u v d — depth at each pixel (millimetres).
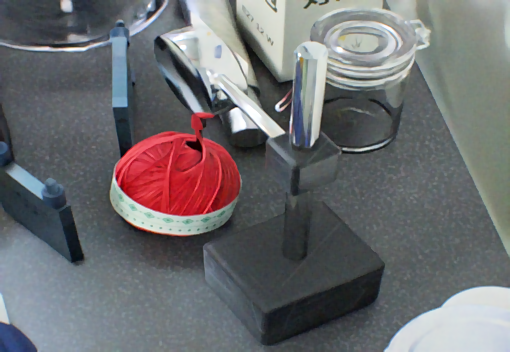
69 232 655
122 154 733
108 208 711
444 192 721
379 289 657
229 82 579
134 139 747
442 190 722
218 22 777
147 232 700
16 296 669
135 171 657
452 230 702
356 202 716
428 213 711
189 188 650
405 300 670
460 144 1027
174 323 659
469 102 979
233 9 827
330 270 626
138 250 691
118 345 649
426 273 682
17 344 642
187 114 761
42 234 686
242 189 722
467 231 702
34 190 641
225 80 580
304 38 747
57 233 662
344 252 634
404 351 496
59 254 689
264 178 727
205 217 663
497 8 869
